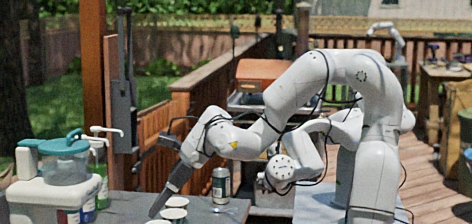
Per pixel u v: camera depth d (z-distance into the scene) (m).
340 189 2.144
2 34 7.903
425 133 6.897
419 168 5.813
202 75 4.661
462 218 4.558
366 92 1.310
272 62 4.247
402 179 5.482
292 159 1.665
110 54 2.651
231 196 4.298
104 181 2.164
